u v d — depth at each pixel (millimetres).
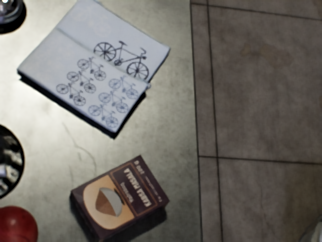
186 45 1079
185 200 952
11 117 945
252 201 1954
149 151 974
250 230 1909
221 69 2149
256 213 1939
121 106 977
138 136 981
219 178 1963
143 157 967
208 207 1911
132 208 893
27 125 946
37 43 1013
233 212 1923
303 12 2354
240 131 2057
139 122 992
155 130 993
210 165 1976
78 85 979
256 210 1944
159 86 1030
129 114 995
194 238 928
